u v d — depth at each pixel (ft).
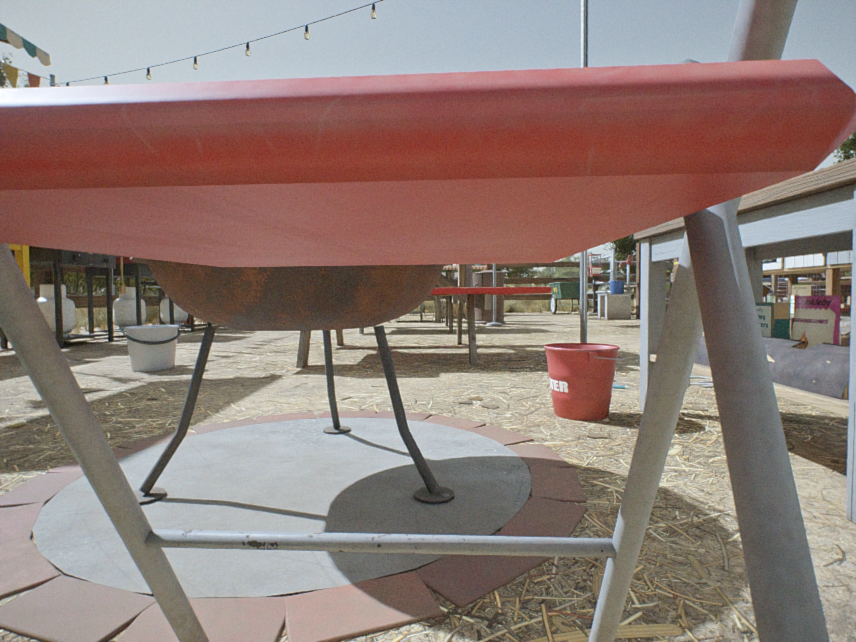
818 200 3.133
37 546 2.646
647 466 1.117
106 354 12.184
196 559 2.497
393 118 0.362
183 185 0.410
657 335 5.502
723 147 0.368
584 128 0.362
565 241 0.886
